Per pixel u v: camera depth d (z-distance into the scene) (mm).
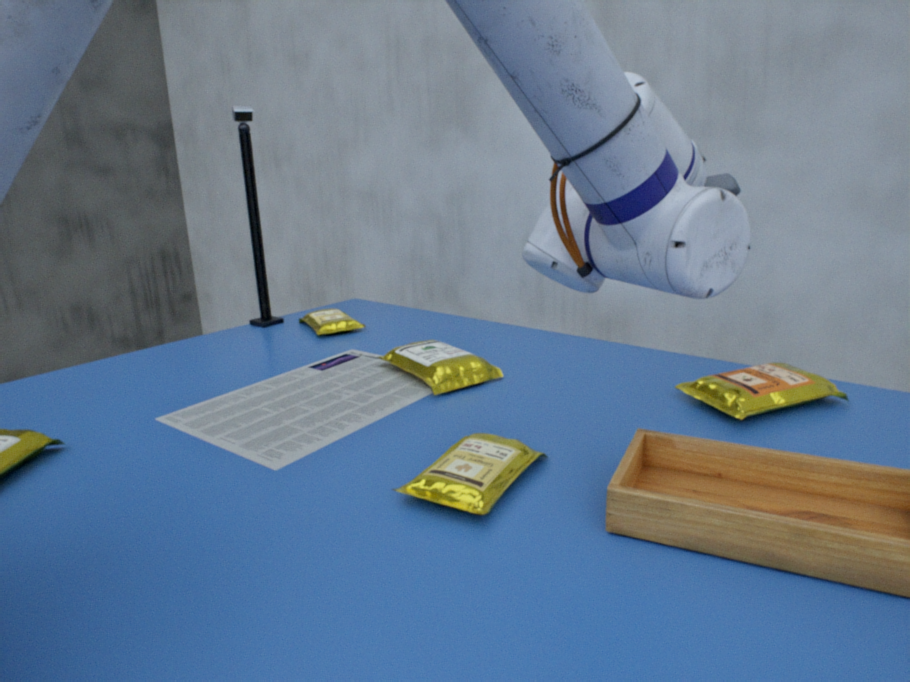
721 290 546
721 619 483
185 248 2460
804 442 778
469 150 1505
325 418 906
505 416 893
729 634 467
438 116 1540
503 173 1459
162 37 2252
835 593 505
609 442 799
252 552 590
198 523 642
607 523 597
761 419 851
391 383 1044
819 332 1112
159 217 2358
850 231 1044
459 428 857
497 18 439
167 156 2347
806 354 1134
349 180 1796
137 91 2223
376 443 819
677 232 511
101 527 638
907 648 443
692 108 1159
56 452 817
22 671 448
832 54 999
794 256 1109
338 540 606
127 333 2325
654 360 1118
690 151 703
